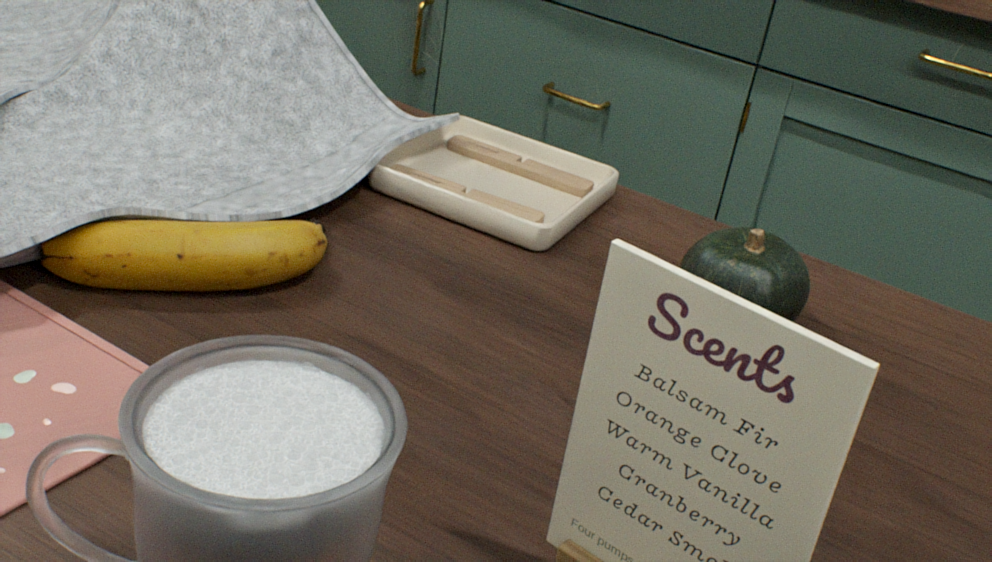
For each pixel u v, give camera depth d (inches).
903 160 71.18
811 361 15.17
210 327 24.09
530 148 33.07
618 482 17.90
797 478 15.84
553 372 24.45
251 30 32.35
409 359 24.10
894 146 70.84
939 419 25.06
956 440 24.48
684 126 77.38
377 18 87.58
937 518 22.14
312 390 16.50
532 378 24.14
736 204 77.40
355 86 33.76
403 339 24.71
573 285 27.77
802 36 71.37
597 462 18.05
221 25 32.31
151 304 24.52
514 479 21.27
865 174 72.64
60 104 31.15
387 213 29.60
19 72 33.02
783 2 71.25
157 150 30.43
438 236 28.93
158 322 23.99
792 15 71.24
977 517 22.36
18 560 18.05
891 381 26.10
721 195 78.03
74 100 31.34
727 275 25.89
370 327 24.93
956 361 27.28
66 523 18.83
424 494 20.56
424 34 85.51
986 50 66.46
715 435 16.48
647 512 17.71
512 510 20.53
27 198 27.30
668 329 16.45
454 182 30.63
